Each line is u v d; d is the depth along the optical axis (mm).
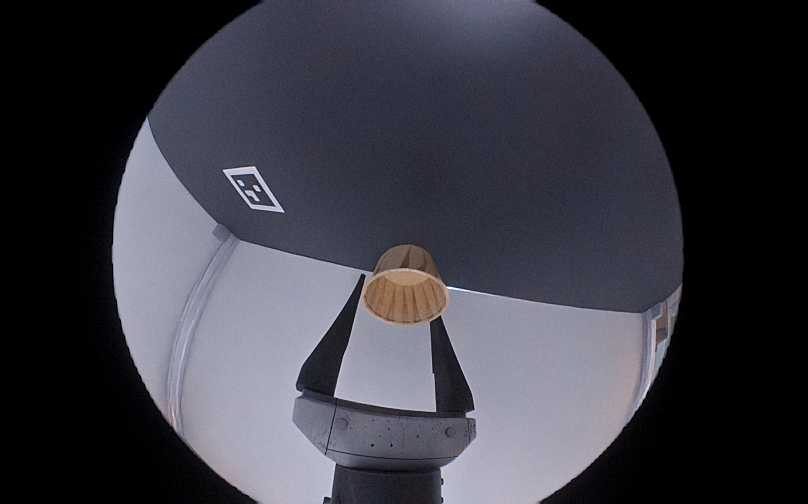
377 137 135
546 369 243
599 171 92
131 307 120
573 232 153
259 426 212
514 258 221
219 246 412
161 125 106
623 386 156
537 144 102
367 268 368
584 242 157
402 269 129
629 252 133
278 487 128
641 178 67
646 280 147
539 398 218
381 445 64
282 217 282
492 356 273
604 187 99
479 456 181
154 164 162
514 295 311
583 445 120
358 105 114
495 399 233
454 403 98
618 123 53
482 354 277
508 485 127
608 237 135
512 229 180
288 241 361
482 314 314
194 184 256
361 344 304
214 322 329
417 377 269
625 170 75
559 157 102
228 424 198
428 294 181
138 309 146
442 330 153
